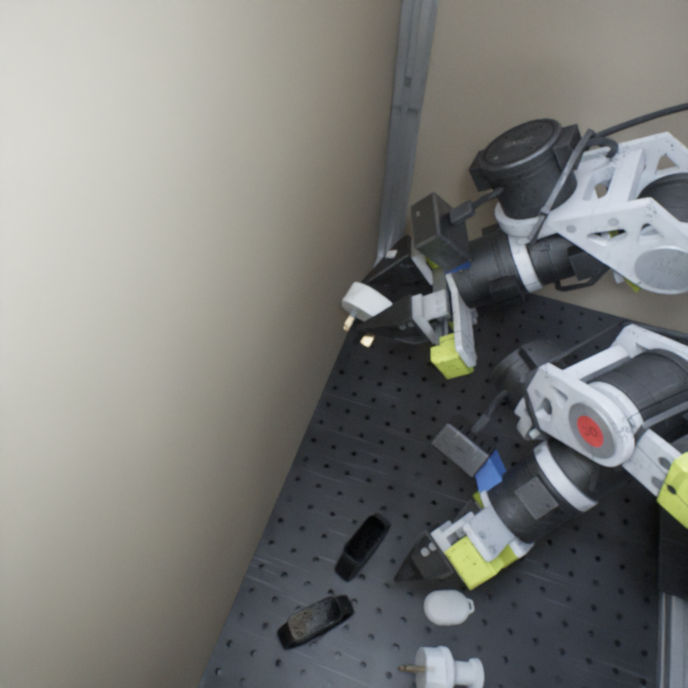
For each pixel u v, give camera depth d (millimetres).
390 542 611
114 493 268
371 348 761
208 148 260
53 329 193
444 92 611
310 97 368
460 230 420
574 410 344
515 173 371
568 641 560
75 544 248
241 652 550
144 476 294
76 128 177
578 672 545
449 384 722
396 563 599
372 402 706
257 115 299
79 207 188
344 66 417
